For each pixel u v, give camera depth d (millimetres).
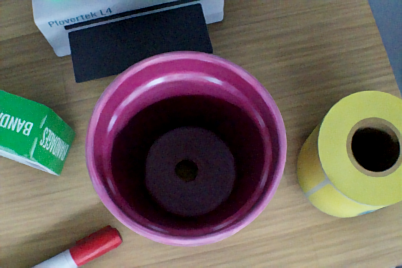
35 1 447
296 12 531
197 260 471
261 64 517
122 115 413
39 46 528
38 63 523
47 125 423
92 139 372
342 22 527
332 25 527
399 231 472
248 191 413
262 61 518
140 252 474
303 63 517
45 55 525
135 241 476
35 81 518
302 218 478
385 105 400
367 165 476
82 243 462
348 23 527
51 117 427
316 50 520
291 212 480
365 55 518
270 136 400
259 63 518
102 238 460
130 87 404
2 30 534
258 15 531
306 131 499
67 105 511
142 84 412
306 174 447
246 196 408
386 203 381
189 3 473
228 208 435
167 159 483
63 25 458
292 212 480
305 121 502
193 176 491
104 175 394
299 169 474
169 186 477
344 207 420
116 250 475
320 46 521
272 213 480
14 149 409
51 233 480
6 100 419
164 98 438
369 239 471
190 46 463
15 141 410
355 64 515
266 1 535
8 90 517
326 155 391
